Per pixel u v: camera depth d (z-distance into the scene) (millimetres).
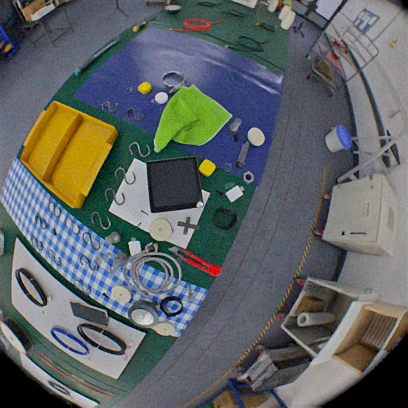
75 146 421
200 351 856
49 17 1964
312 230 1279
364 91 1524
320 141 1564
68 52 1501
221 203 441
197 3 748
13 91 1234
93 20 1787
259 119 524
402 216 595
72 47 1535
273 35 754
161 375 682
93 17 1827
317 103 1746
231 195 438
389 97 946
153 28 617
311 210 1329
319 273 1169
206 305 1016
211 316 989
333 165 1514
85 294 315
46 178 367
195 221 420
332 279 1150
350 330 324
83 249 355
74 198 384
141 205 413
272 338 932
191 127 468
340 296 868
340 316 685
